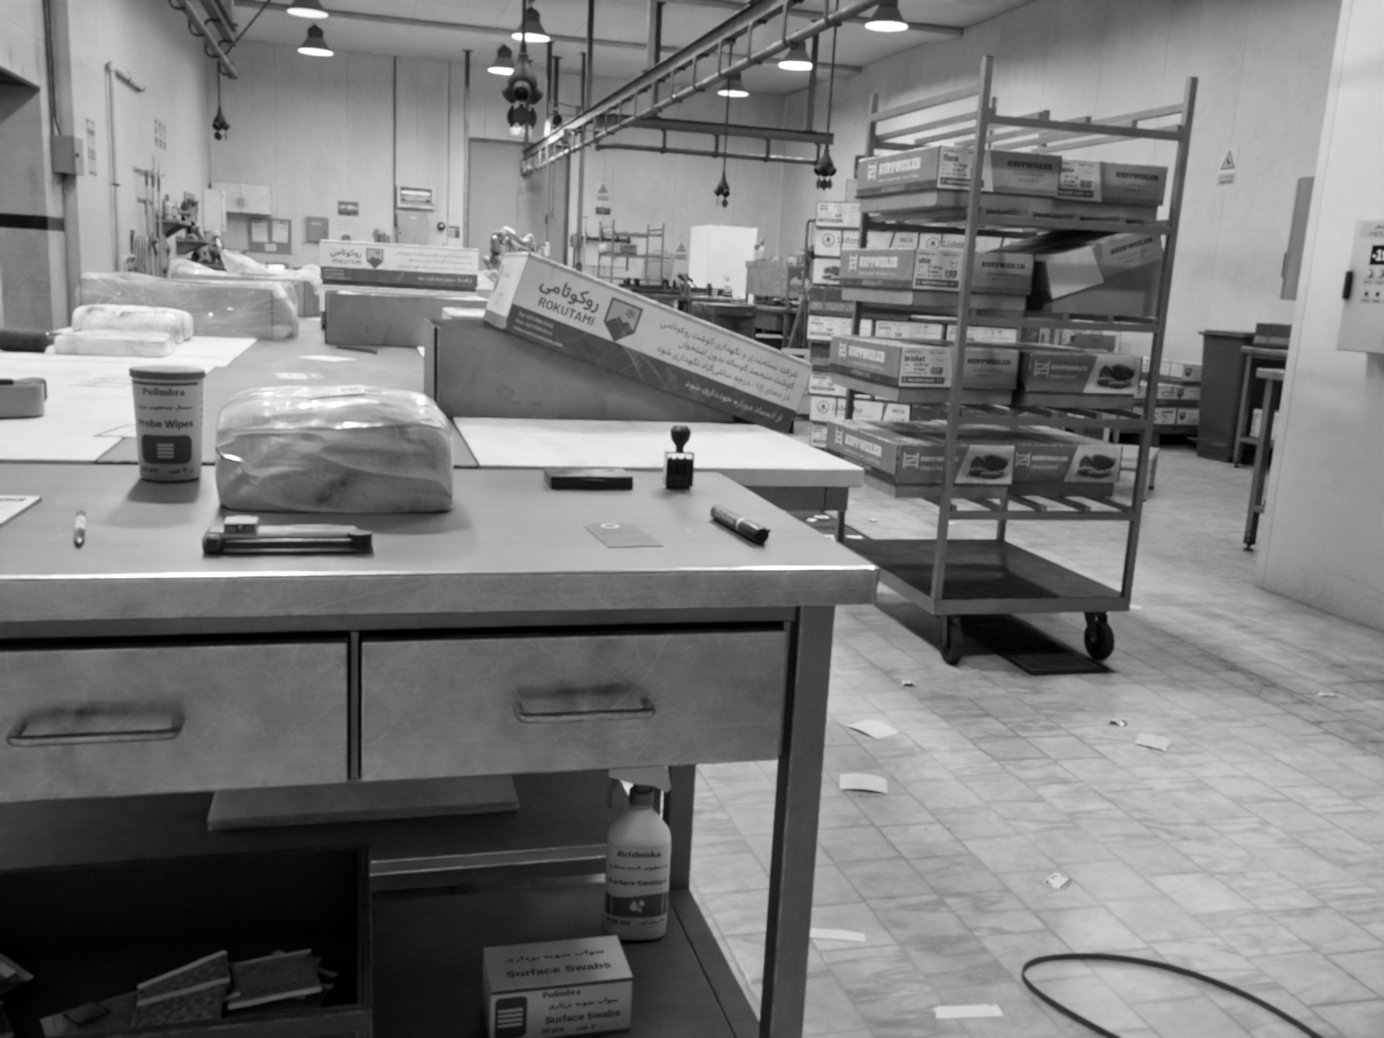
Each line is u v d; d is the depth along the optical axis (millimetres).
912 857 2507
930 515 6298
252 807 2027
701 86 8812
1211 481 8048
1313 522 4797
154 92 13009
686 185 19737
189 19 7342
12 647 1100
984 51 13654
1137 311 3869
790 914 1365
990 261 3736
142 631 1136
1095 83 11606
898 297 3802
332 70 18060
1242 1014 2024
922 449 3750
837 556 1303
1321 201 4763
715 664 1270
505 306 2338
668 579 1206
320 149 18231
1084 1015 1994
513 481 1649
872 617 4300
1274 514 4998
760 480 1894
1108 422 3773
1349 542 4625
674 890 1868
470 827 2040
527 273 2267
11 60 8037
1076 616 4467
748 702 1288
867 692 3505
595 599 1190
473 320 2634
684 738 1278
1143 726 3354
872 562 4208
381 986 1584
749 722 1293
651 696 1258
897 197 3854
